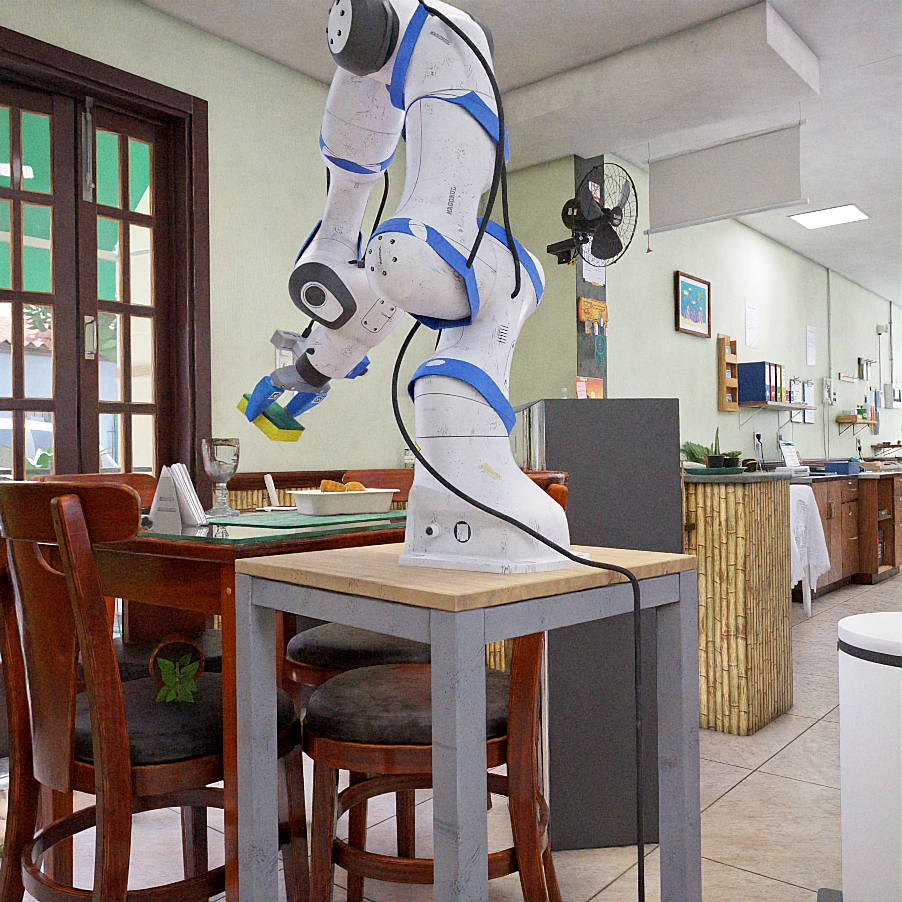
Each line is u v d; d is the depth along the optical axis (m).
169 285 3.003
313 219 3.400
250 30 3.023
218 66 3.067
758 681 2.808
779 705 2.956
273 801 1.005
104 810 1.243
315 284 1.288
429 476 0.957
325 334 1.357
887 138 4.143
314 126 3.411
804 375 6.557
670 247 4.801
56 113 2.721
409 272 0.896
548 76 3.420
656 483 2.001
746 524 2.755
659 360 4.676
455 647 0.732
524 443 1.982
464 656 0.737
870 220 5.601
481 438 0.952
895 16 2.985
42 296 2.691
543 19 2.974
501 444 0.970
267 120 3.232
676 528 2.007
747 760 2.533
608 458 1.985
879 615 1.602
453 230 0.921
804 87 3.227
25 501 1.268
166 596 1.428
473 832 0.741
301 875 1.501
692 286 4.973
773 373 5.451
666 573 0.948
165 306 2.994
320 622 3.131
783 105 3.735
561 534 0.923
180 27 2.950
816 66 3.279
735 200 3.536
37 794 1.468
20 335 2.654
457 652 0.732
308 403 1.485
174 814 2.199
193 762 1.320
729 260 5.453
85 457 2.765
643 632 1.994
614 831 1.980
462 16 0.981
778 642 2.957
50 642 1.300
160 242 2.983
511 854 1.394
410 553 0.959
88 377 2.776
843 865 1.559
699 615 2.841
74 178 2.775
